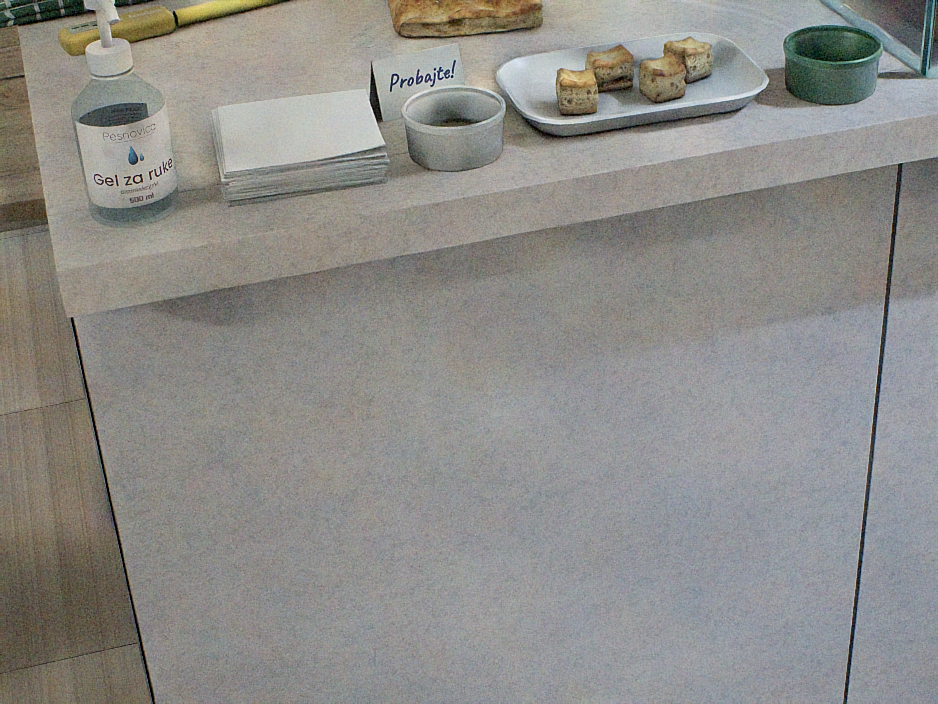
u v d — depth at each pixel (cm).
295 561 142.8
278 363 132.0
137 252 118.5
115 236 120.7
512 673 157.1
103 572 228.9
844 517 158.9
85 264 117.4
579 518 149.4
